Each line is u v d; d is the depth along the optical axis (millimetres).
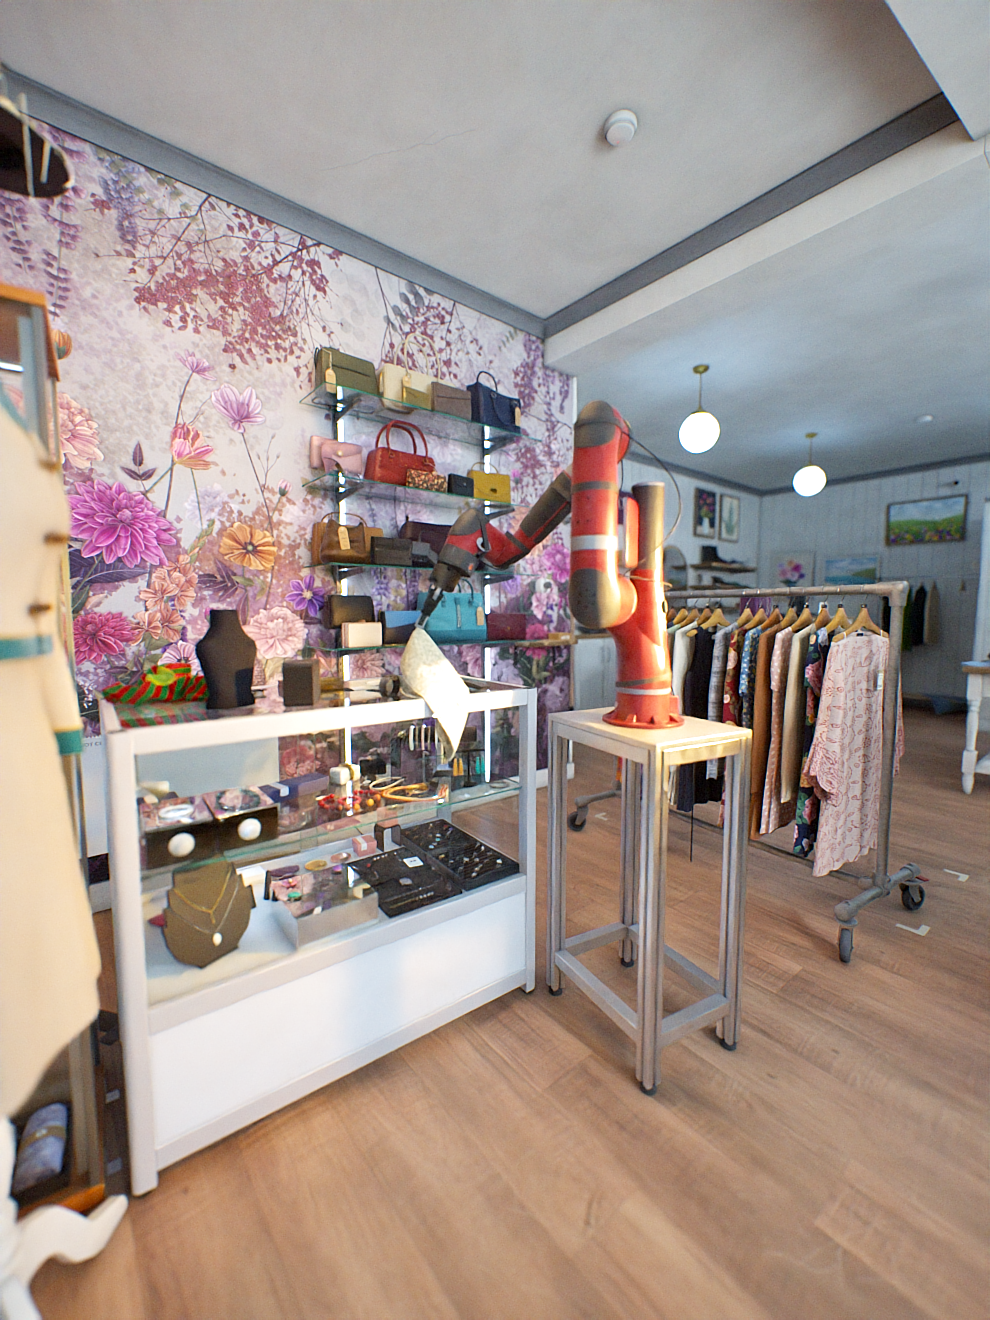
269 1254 965
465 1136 1181
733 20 1591
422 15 1577
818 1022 1509
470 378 2989
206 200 2148
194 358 2157
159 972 1155
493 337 3069
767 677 2038
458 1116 1228
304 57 1697
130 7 1556
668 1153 1144
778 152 2049
